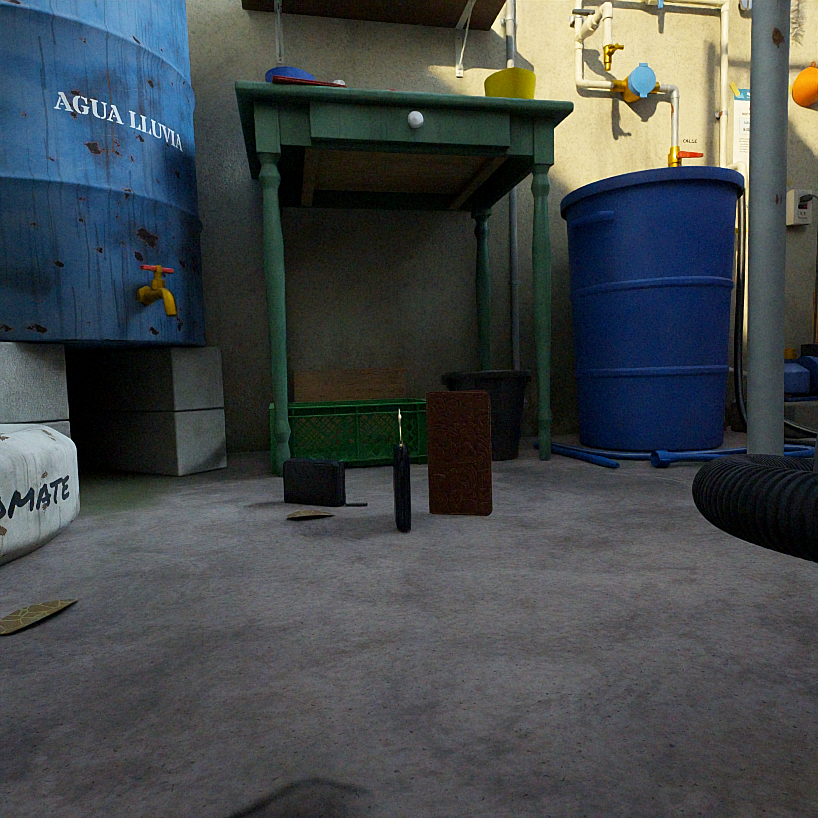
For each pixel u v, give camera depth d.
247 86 1.230
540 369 1.442
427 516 0.925
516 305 1.930
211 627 0.536
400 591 0.609
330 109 1.285
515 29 1.914
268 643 0.500
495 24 1.900
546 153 1.400
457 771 0.333
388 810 0.305
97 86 1.145
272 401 1.827
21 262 1.098
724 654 0.458
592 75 1.973
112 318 1.171
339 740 0.364
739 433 1.905
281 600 0.595
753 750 0.345
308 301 1.832
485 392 0.904
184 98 1.347
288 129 1.289
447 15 1.804
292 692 0.421
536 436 1.998
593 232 1.565
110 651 0.496
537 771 0.331
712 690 0.408
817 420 1.733
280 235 1.303
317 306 1.838
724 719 0.375
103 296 1.160
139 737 0.375
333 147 1.313
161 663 0.472
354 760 0.345
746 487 0.260
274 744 0.363
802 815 0.296
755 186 0.768
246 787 0.326
